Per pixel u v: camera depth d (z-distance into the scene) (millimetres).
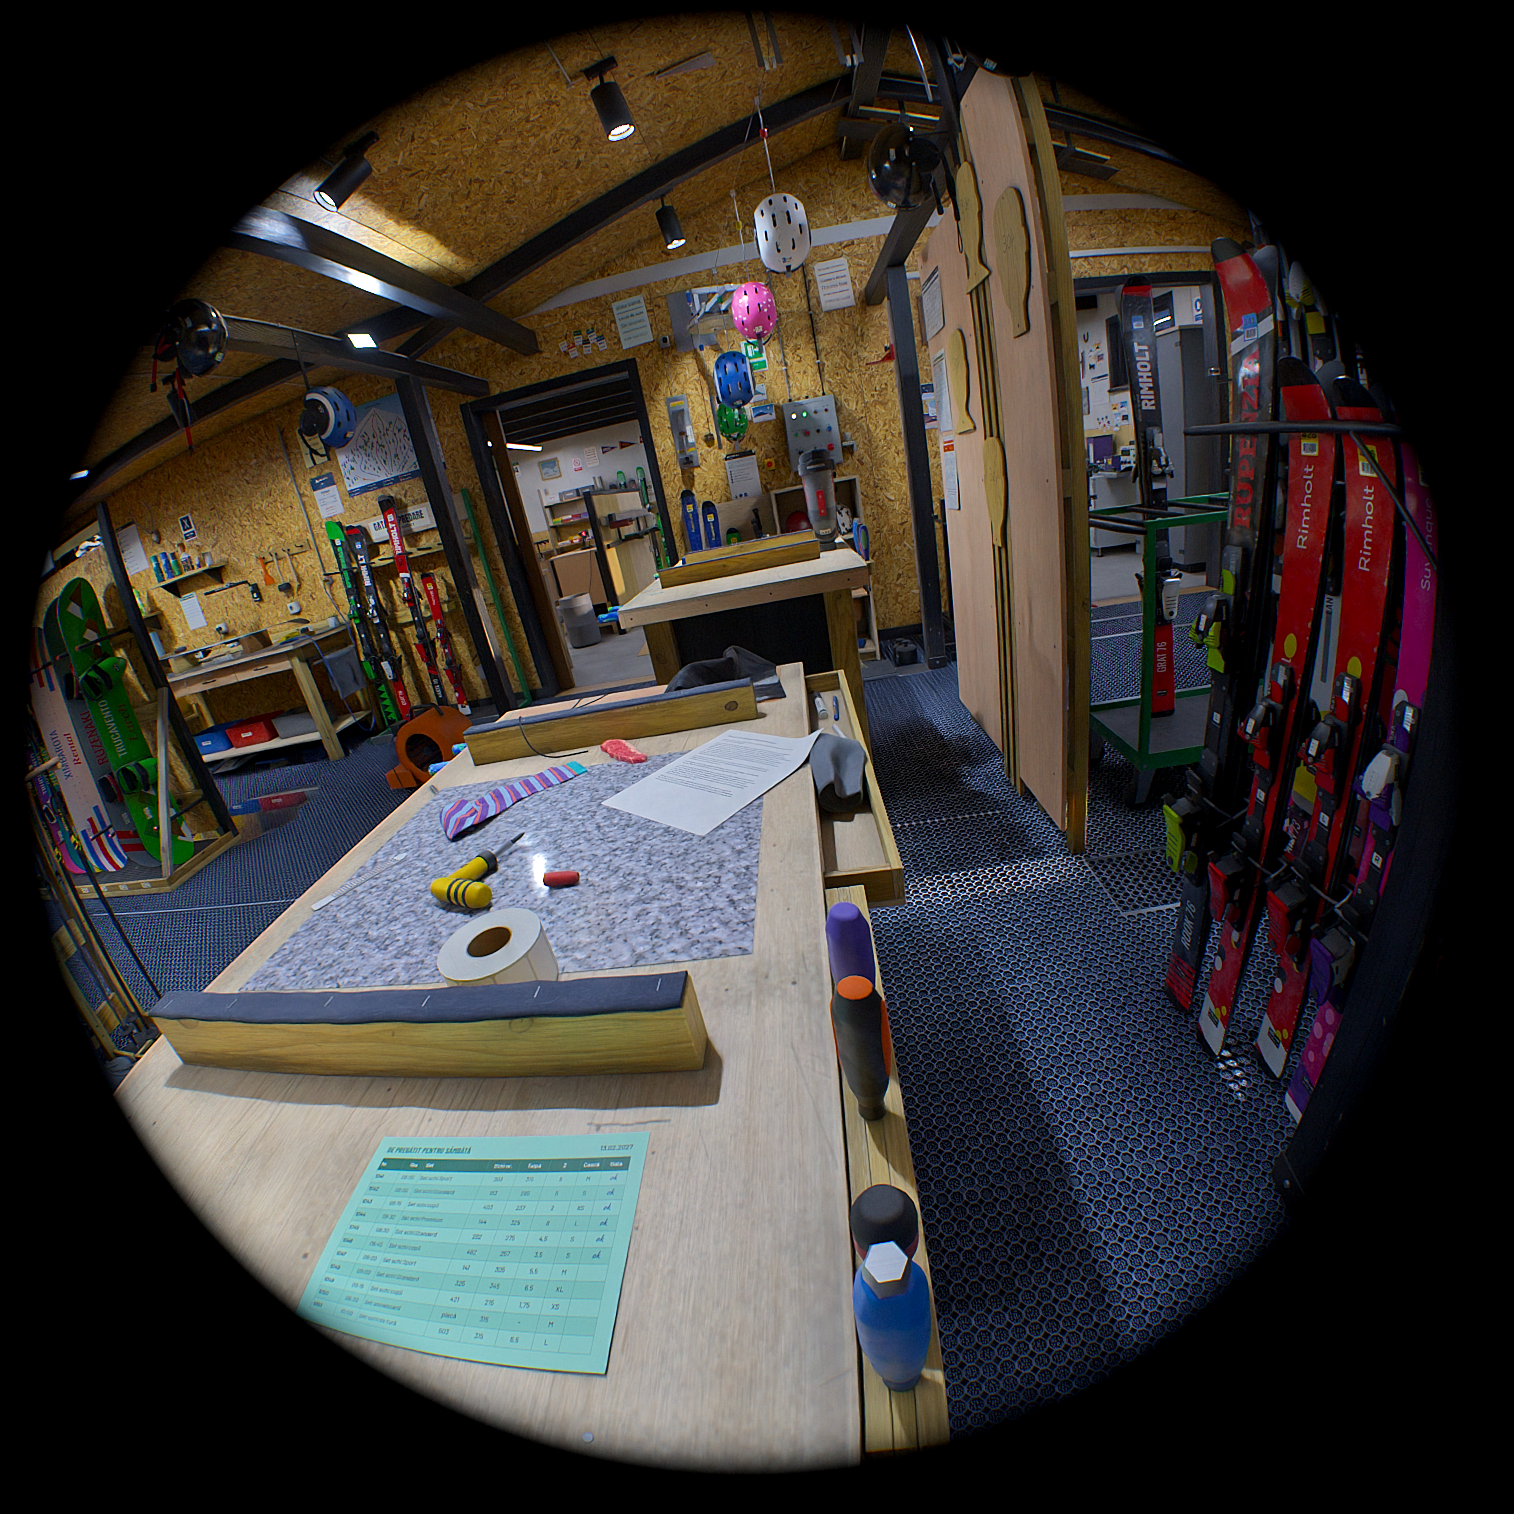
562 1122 423
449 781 1108
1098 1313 824
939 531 4300
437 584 4630
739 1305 296
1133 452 5652
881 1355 219
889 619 4566
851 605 2121
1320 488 774
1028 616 1883
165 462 4327
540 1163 393
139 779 2875
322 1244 346
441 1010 452
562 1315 299
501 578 4590
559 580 6766
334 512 4447
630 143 2589
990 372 1809
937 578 3603
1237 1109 1071
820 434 3972
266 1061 495
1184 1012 1289
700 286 3796
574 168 2590
